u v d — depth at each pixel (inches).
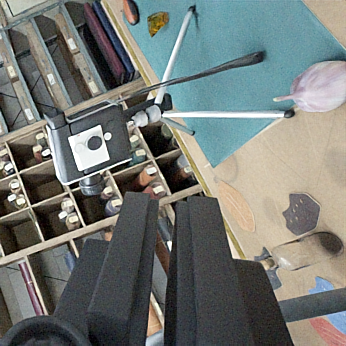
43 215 104.04
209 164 25.24
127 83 89.95
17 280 102.39
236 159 21.67
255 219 22.21
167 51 24.73
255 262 2.08
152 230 2.12
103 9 97.89
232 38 17.76
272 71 16.04
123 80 96.96
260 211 21.33
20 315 100.08
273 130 17.52
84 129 19.64
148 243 1.99
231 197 23.94
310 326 20.93
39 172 90.69
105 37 95.07
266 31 15.48
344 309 3.54
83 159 20.48
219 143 22.78
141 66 30.17
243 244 24.96
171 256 2.52
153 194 79.09
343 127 13.68
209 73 17.92
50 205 90.14
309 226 17.60
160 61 26.35
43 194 105.82
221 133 22.10
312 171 16.08
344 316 17.66
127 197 2.52
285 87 15.66
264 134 18.28
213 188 26.07
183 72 23.72
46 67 96.03
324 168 15.35
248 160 20.51
